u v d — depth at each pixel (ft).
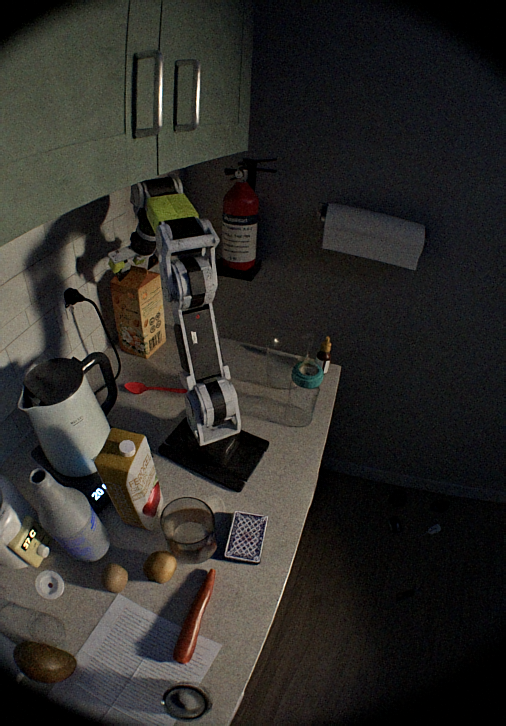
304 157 3.045
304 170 3.127
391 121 2.524
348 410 4.713
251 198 3.175
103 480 1.433
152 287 2.670
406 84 2.230
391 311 3.685
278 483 2.056
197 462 2.122
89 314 2.674
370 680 2.727
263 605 1.449
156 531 1.763
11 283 1.811
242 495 1.984
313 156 3.009
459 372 3.769
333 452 5.304
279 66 2.519
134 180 1.148
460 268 3.097
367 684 2.683
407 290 3.476
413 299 3.506
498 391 3.680
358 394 4.499
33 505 1.772
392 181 2.881
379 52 2.113
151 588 1.488
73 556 1.482
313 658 3.106
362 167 2.909
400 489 4.967
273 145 3.065
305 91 2.618
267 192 3.390
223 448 1.996
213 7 1.091
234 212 3.226
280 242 3.679
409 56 2.026
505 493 4.560
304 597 3.845
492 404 3.816
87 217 2.317
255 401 2.596
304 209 3.373
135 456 1.443
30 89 0.572
